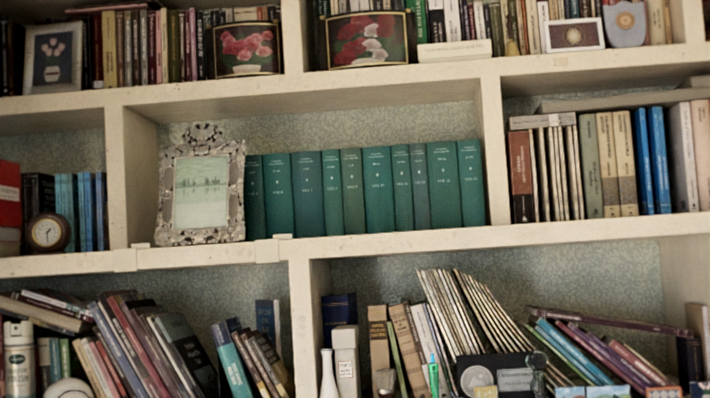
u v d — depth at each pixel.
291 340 2.432
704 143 2.092
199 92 2.195
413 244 1.967
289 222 2.171
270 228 2.174
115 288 2.481
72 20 2.340
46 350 2.145
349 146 2.459
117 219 2.187
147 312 2.158
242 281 2.455
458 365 1.994
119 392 2.075
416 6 2.266
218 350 2.049
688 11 2.117
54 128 2.462
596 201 2.105
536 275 2.394
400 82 2.158
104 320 2.077
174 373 2.055
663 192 2.098
